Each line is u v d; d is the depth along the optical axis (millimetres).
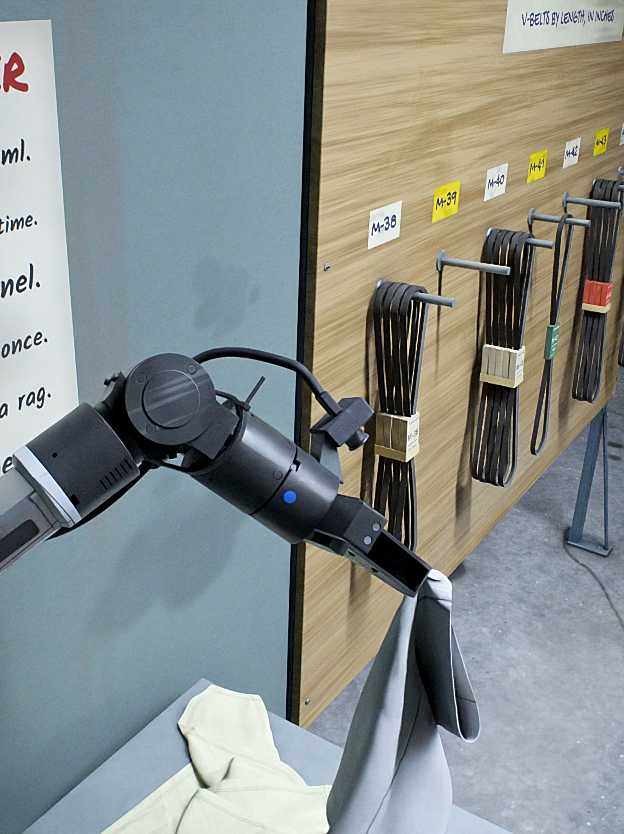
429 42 1210
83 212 819
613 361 2563
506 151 1525
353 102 1095
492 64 1391
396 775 695
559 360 2110
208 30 889
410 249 1325
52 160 773
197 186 938
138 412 574
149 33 826
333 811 755
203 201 952
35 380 824
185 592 1119
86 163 806
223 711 1067
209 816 932
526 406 1991
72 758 1017
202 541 1121
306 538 654
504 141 1507
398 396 1311
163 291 938
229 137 959
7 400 803
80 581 950
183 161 910
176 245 936
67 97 768
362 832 689
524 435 2036
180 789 978
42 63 737
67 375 856
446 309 1490
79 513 574
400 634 676
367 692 714
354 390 1296
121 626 1029
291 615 1367
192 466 602
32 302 797
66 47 753
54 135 767
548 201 1763
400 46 1151
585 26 1683
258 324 1097
